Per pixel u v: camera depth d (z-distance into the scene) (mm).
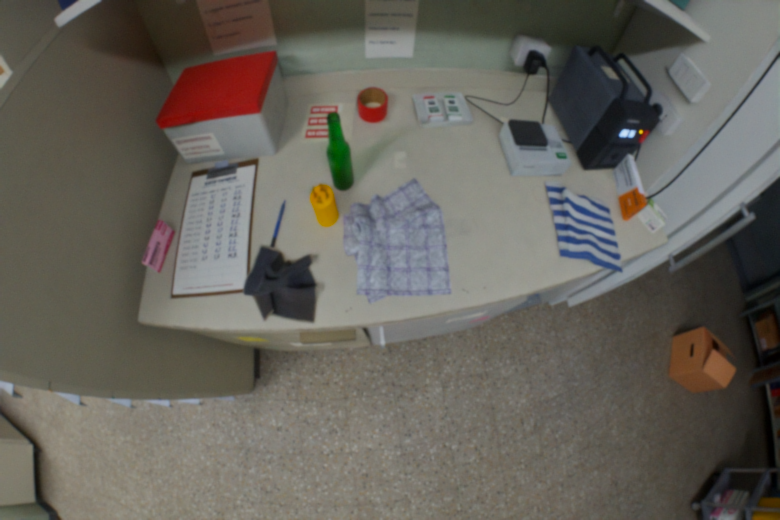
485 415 1111
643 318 1370
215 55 622
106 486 507
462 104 820
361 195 634
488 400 1150
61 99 243
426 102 783
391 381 1176
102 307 331
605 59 611
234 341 758
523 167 669
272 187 622
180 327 434
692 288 1483
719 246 1725
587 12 679
